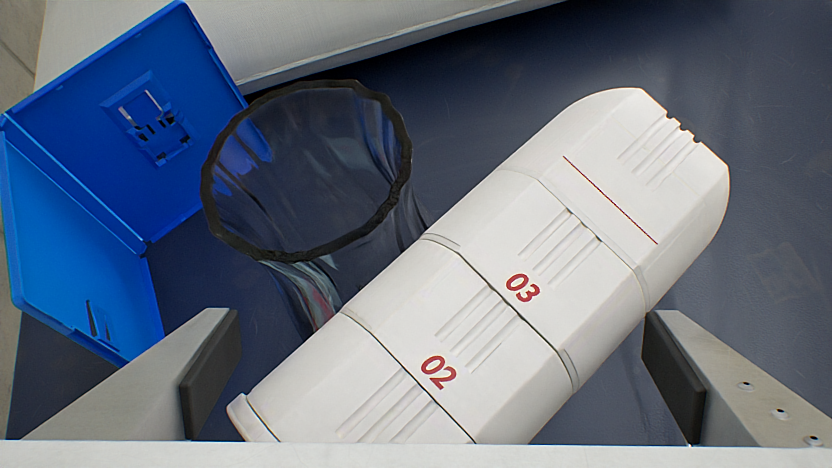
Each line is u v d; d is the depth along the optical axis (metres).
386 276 0.149
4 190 0.330
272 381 0.141
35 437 0.106
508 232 0.145
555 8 0.505
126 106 0.396
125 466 0.068
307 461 0.068
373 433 0.133
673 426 0.357
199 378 0.131
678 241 0.151
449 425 0.134
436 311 0.139
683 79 0.455
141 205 0.449
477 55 0.497
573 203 0.148
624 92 0.162
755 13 0.472
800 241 0.390
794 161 0.414
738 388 0.119
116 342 0.369
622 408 0.367
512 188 0.150
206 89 0.422
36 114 0.366
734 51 0.459
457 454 0.069
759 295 0.380
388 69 0.508
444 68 0.498
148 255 0.467
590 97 0.165
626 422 0.363
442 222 0.155
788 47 0.453
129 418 0.111
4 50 0.707
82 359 0.440
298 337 0.418
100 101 0.384
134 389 0.120
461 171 0.453
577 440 0.363
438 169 0.458
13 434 0.423
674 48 0.468
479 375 0.137
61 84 0.364
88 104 0.381
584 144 0.153
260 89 0.483
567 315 0.141
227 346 0.148
